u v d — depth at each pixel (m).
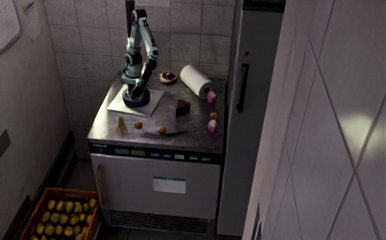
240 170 2.084
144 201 2.313
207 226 2.440
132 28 1.972
